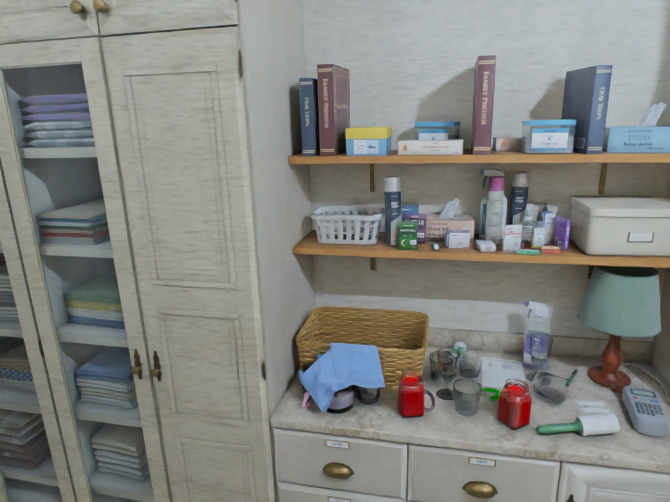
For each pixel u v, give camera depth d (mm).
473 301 1875
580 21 1534
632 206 1458
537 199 1717
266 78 1380
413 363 1591
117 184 1394
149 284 1469
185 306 1463
